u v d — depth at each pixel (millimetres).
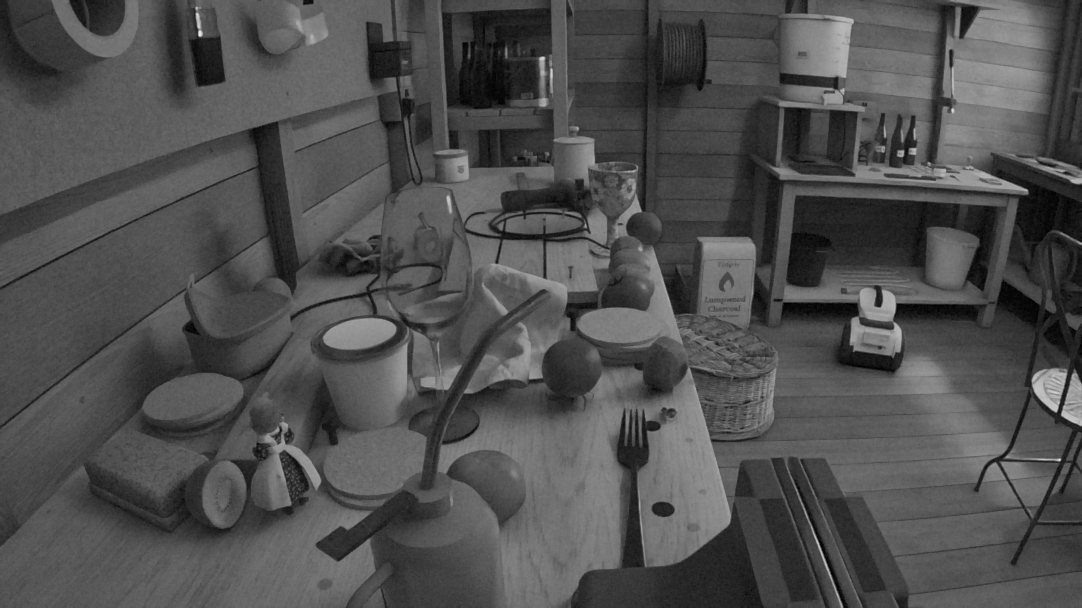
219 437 580
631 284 782
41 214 525
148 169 701
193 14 609
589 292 815
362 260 991
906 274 3082
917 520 1619
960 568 1422
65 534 435
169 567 415
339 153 1340
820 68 2504
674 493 498
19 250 497
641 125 3098
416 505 324
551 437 579
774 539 277
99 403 619
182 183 778
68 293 570
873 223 3198
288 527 465
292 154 1016
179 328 783
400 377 593
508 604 398
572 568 427
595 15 2890
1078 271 2776
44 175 462
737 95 2994
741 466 334
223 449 508
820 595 243
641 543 442
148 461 478
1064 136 2775
